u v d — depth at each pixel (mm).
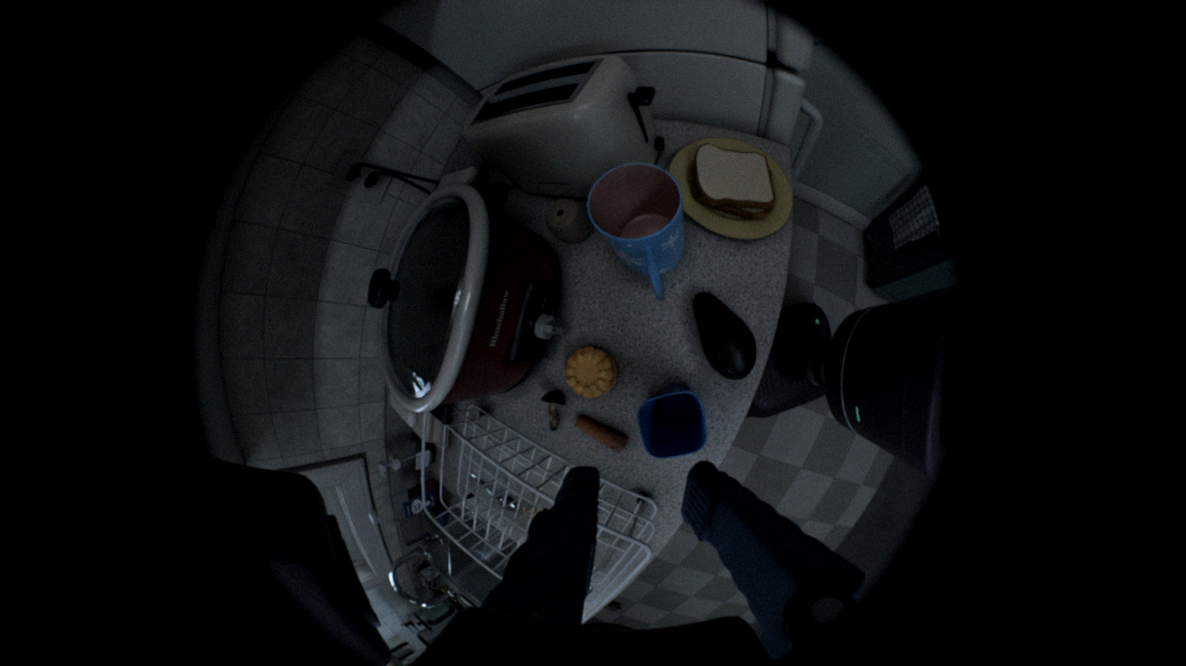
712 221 268
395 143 264
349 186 231
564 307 370
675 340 304
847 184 495
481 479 442
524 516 397
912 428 81
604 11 102
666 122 301
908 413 95
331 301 284
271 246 143
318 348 276
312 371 269
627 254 250
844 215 673
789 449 863
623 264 334
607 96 160
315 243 221
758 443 944
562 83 172
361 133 196
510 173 323
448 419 300
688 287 298
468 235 209
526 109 189
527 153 251
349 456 363
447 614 453
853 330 274
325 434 301
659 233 199
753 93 161
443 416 296
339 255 272
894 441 119
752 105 185
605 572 325
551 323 303
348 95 123
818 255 813
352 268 304
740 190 236
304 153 124
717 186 248
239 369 115
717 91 194
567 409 364
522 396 398
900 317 140
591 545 63
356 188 245
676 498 291
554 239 381
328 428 308
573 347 362
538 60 218
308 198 175
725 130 259
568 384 333
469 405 418
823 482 731
